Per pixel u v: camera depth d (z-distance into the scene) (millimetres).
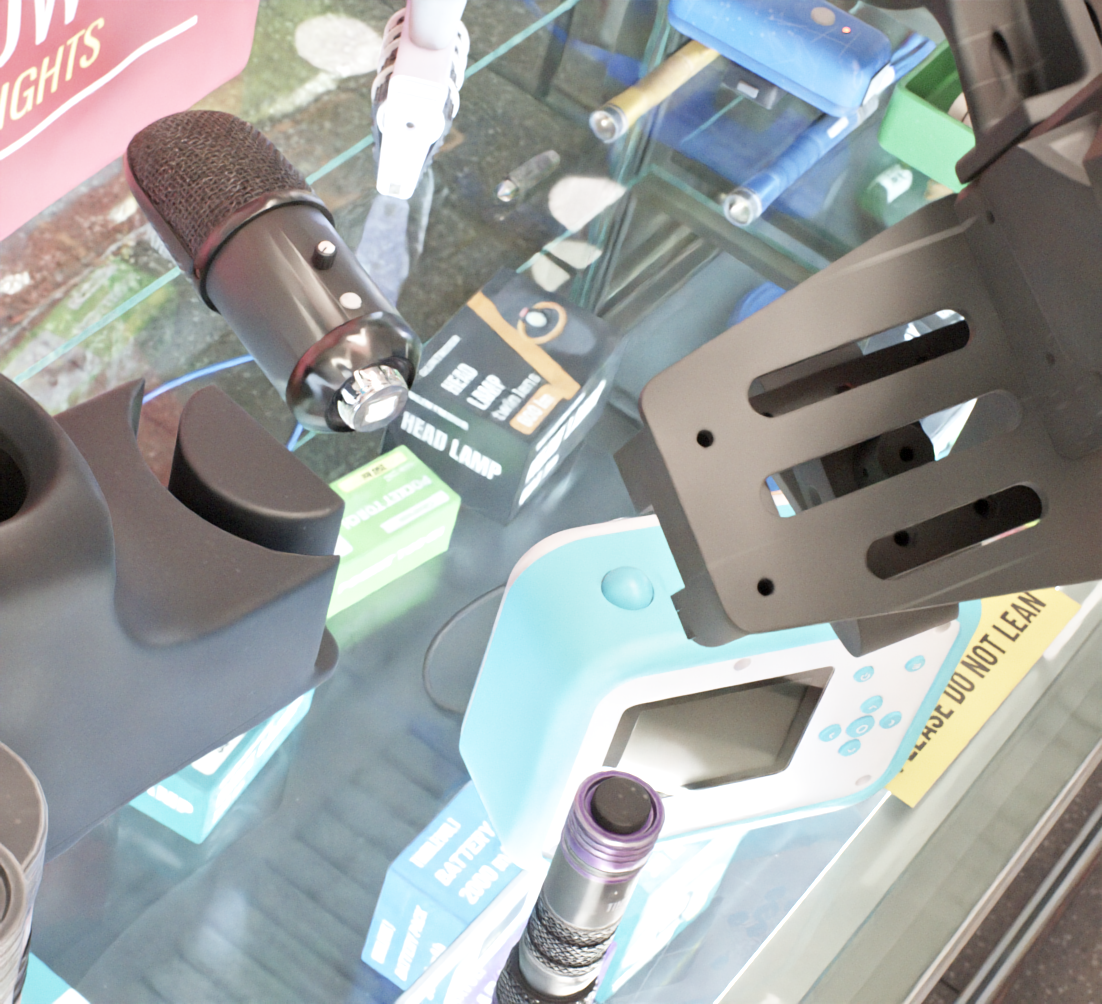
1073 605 802
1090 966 1914
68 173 820
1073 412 393
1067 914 1943
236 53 875
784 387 412
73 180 825
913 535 413
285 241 770
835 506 394
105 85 808
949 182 932
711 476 391
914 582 394
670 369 393
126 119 834
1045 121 368
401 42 839
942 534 412
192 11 832
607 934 619
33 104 771
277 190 780
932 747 750
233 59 875
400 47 837
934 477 398
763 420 394
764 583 393
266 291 765
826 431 396
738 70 939
